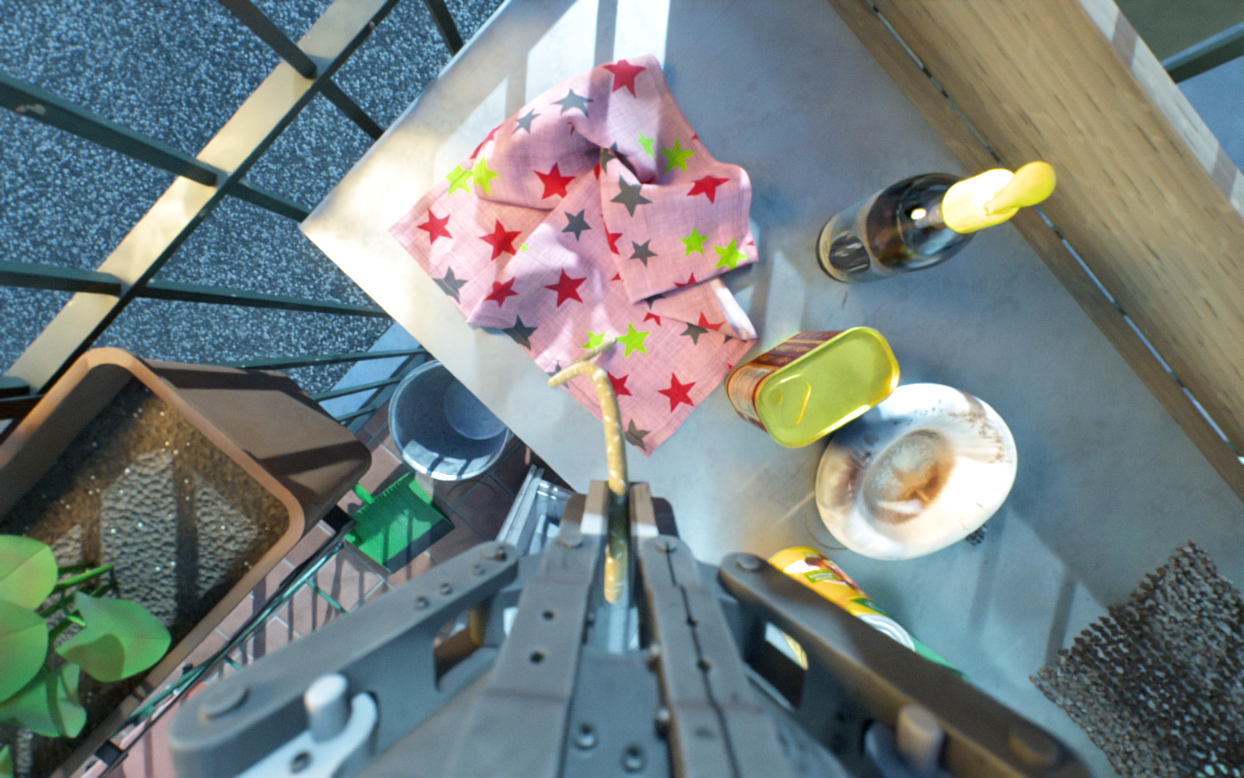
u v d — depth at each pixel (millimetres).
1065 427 396
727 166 335
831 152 363
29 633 200
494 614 95
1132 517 409
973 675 423
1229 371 354
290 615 1299
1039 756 56
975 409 342
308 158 1108
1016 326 384
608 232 348
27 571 221
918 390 357
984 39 310
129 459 313
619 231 347
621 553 142
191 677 1040
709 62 352
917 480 385
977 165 369
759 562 97
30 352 321
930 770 61
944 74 348
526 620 72
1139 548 412
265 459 307
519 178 343
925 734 60
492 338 373
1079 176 330
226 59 1076
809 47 353
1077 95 294
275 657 69
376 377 1163
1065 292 382
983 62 321
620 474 139
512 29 345
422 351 1062
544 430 383
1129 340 390
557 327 371
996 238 375
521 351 374
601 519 118
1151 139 282
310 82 305
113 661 259
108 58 1069
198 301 385
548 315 368
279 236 1128
